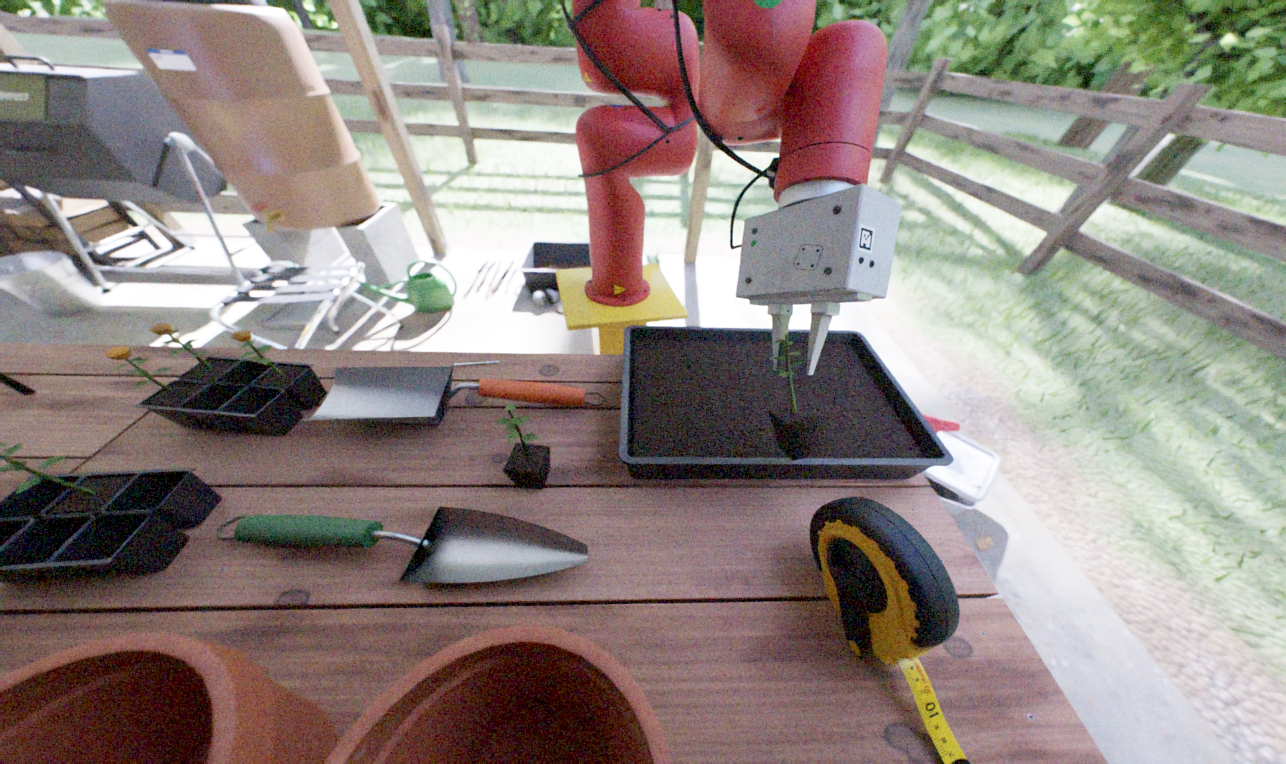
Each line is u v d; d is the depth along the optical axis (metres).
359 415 0.448
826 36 0.293
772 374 0.507
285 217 1.838
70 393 0.481
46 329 1.835
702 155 2.160
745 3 0.246
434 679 0.197
